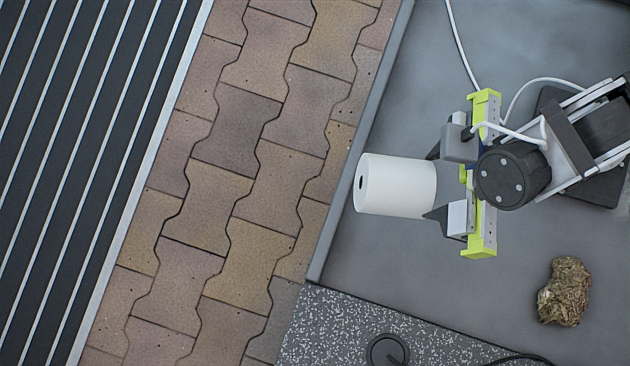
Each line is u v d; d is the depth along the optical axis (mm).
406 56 1282
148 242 2121
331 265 1247
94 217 2124
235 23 2183
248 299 2104
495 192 864
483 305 1240
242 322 2098
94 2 2186
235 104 2159
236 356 2089
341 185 1218
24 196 2130
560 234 1252
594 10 1290
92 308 2098
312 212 2128
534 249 1249
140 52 2170
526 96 1275
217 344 2092
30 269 2108
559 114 823
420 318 1238
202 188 2136
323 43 2177
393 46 1241
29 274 2108
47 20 2179
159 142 2144
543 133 831
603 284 1243
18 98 2158
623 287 1243
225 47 2176
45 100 2157
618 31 1286
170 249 2119
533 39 1285
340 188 1217
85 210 2126
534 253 1249
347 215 1255
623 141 824
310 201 2132
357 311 1228
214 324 2098
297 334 1224
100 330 2096
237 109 2158
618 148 825
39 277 2107
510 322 1237
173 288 2108
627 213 1255
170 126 2153
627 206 1256
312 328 1225
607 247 1249
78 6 2183
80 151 2142
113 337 2094
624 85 844
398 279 1245
